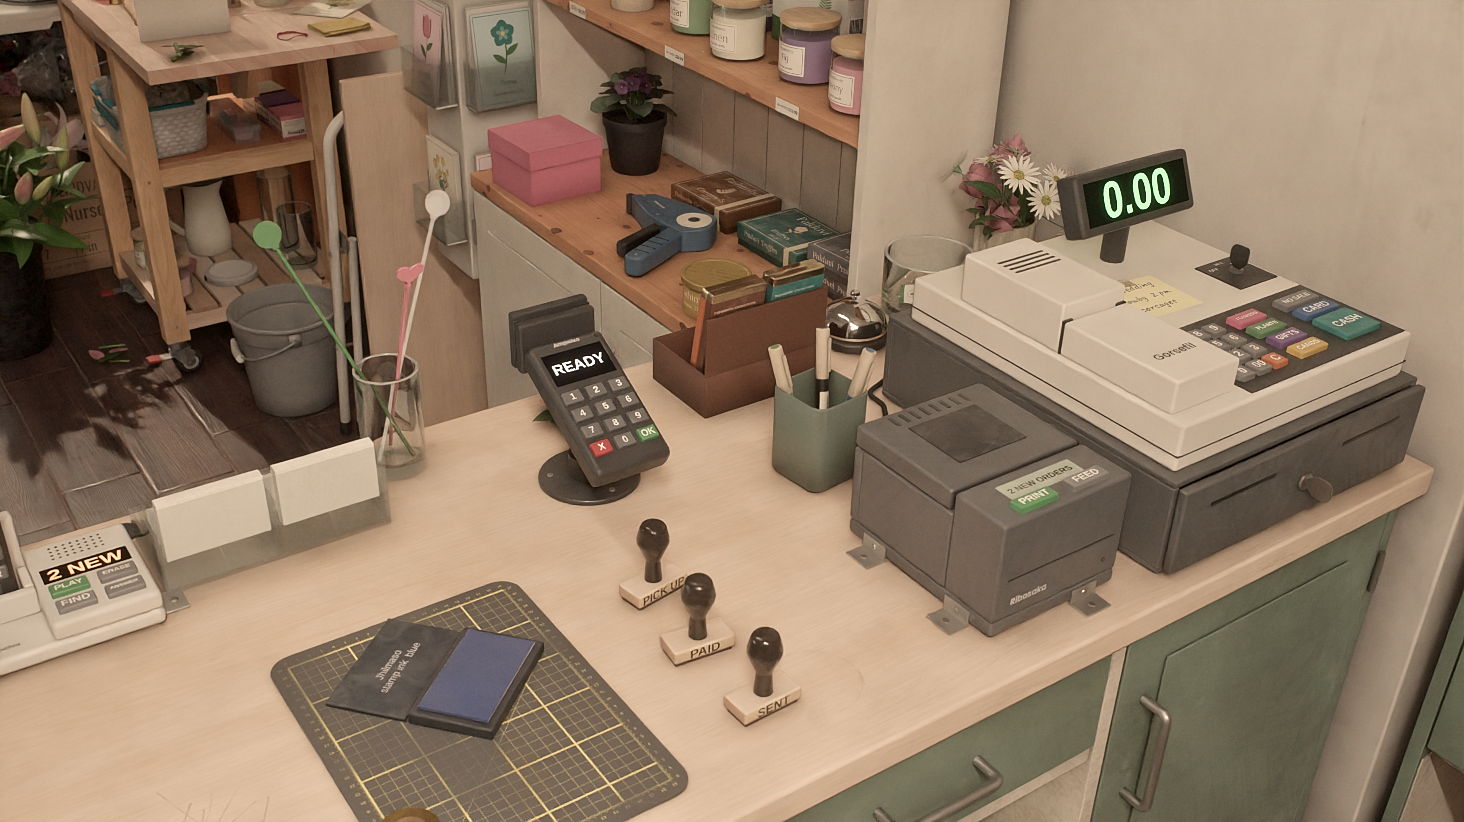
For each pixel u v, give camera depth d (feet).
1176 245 5.148
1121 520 4.088
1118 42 5.496
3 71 13.896
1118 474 4.010
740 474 4.668
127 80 10.031
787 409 4.519
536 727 3.615
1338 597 4.987
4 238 10.687
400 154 9.308
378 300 9.680
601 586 4.137
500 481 4.595
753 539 4.357
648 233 7.098
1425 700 5.284
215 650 3.851
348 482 4.247
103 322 11.995
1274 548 4.396
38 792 3.394
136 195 10.475
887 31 5.528
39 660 3.759
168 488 9.897
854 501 4.323
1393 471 4.790
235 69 9.166
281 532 4.323
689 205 7.343
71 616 3.773
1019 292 4.468
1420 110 4.573
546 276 7.511
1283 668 4.956
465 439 4.808
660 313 6.613
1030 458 4.075
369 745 3.544
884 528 4.231
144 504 9.724
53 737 3.553
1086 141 5.765
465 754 3.527
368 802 3.382
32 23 11.313
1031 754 4.217
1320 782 5.666
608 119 7.955
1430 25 4.471
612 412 4.394
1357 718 5.432
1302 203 5.022
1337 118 4.821
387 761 3.499
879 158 5.795
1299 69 4.889
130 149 10.247
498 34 8.224
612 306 7.000
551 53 7.878
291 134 11.080
